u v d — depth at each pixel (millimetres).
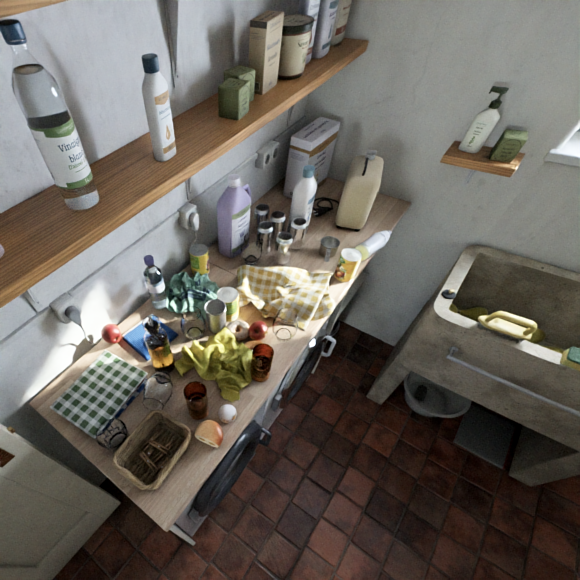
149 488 783
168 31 826
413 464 1750
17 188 726
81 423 913
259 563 1535
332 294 1220
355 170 1277
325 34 1118
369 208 1317
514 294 1469
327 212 1507
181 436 914
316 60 1158
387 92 1321
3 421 1015
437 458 1762
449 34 1136
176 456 824
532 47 1058
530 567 1491
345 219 1377
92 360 1100
